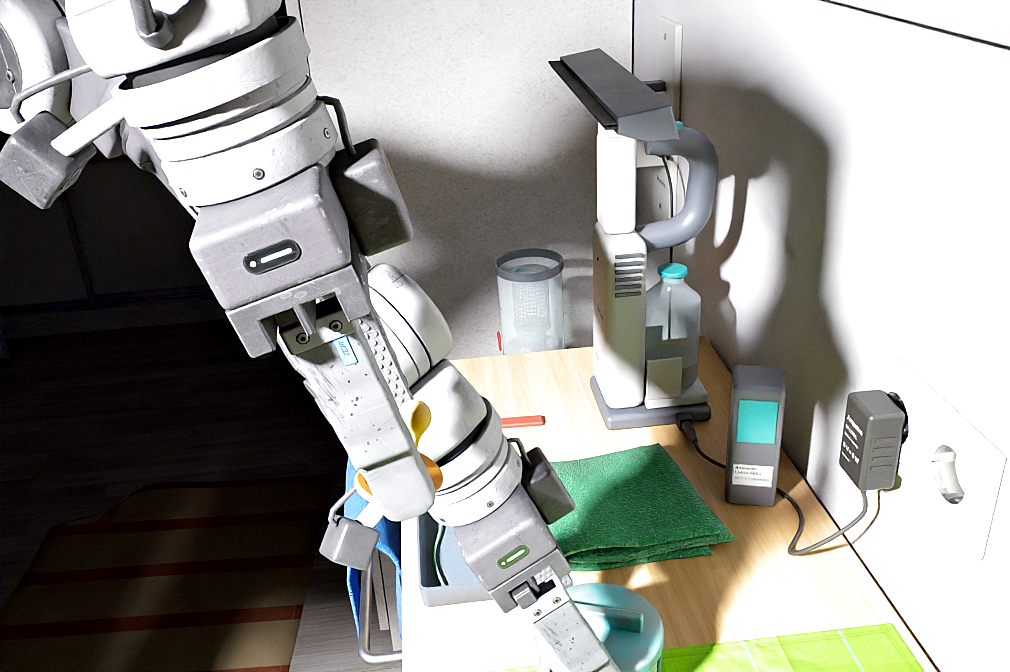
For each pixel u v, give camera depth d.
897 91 0.635
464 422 0.501
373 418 0.360
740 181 0.963
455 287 1.501
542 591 0.525
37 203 0.346
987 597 0.585
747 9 0.899
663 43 1.171
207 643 1.903
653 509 0.789
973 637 0.606
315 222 0.302
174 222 3.204
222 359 3.072
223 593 2.036
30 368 3.086
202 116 0.303
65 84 0.488
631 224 0.869
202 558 2.148
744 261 0.974
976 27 0.516
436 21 1.314
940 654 0.650
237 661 1.854
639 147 1.189
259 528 2.237
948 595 0.631
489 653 0.680
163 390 2.899
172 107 0.299
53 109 0.492
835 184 0.743
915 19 0.578
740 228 0.977
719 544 0.776
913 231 0.631
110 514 2.316
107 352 3.165
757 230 0.927
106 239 3.205
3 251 3.147
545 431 0.949
